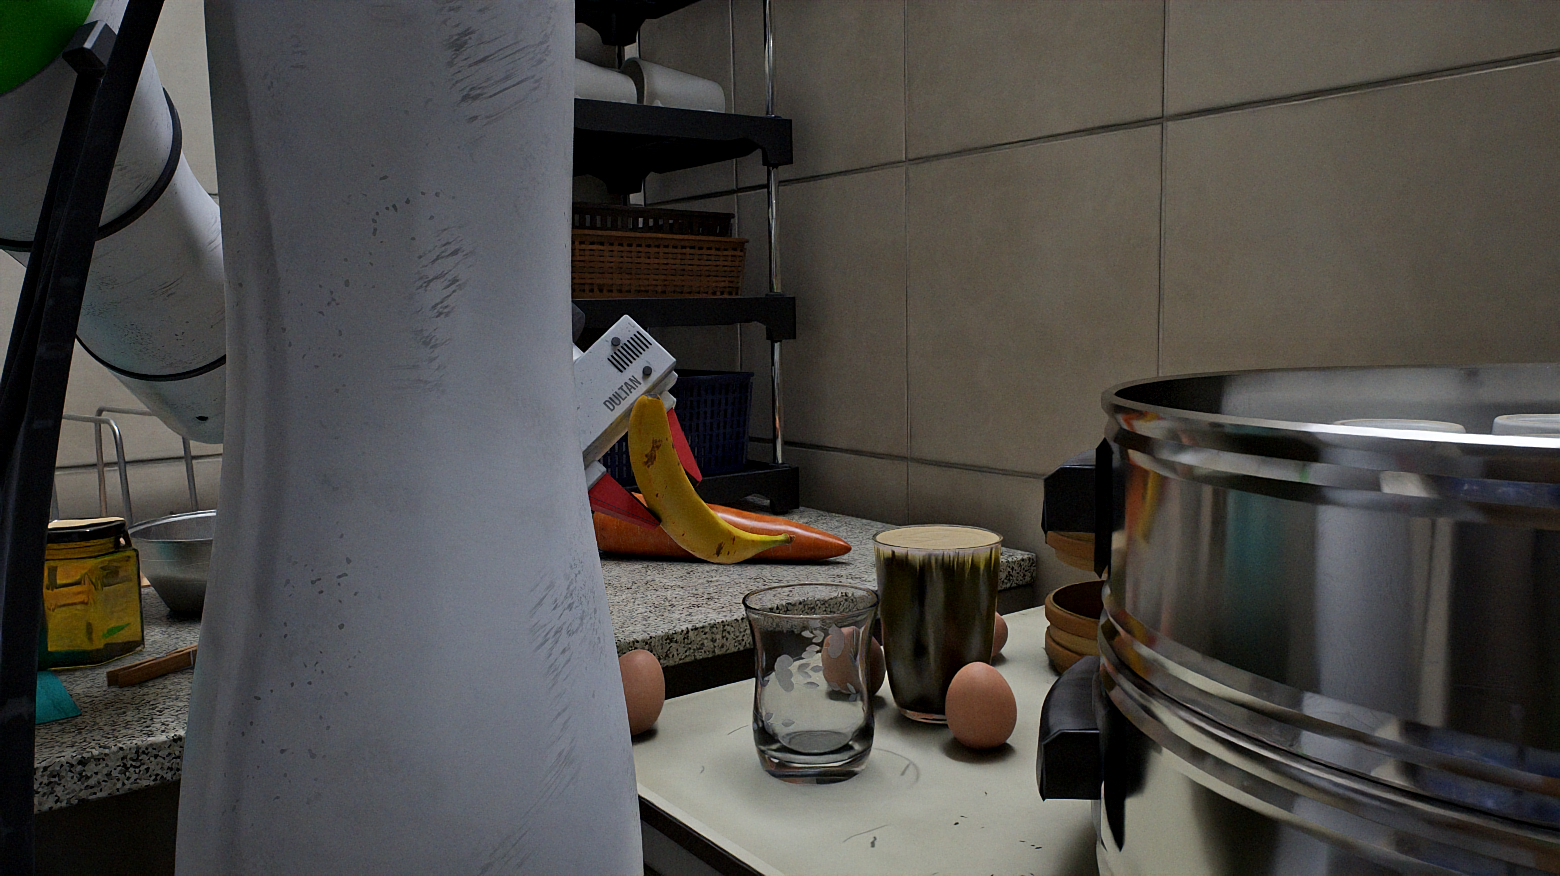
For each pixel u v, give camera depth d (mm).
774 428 1288
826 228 1268
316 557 280
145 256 541
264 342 294
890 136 1173
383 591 279
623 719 325
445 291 295
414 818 270
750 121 1217
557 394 321
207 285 593
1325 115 815
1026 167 1035
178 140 519
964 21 1079
